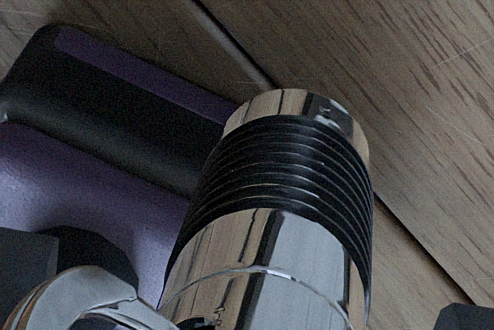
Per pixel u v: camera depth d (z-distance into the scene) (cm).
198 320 7.5
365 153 11.2
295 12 45.3
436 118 46.4
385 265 49.7
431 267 49.6
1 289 6.4
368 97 46.4
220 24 46.5
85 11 46.6
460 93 45.8
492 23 44.4
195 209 9.5
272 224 8.6
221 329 7.2
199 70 47.0
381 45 45.4
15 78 43.2
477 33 44.6
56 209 41.6
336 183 9.8
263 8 45.4
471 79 45.5
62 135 43.0
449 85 45.7
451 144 46.8
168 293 8.2
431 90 45.9
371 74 46.0
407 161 47.4
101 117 43.3
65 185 41.3
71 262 40.4
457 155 47.0
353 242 9.0
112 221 41.5
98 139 43.0
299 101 11.1
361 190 10.1
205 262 8.2
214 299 7.6
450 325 7.2
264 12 45.5
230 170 9.8
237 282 7.8
